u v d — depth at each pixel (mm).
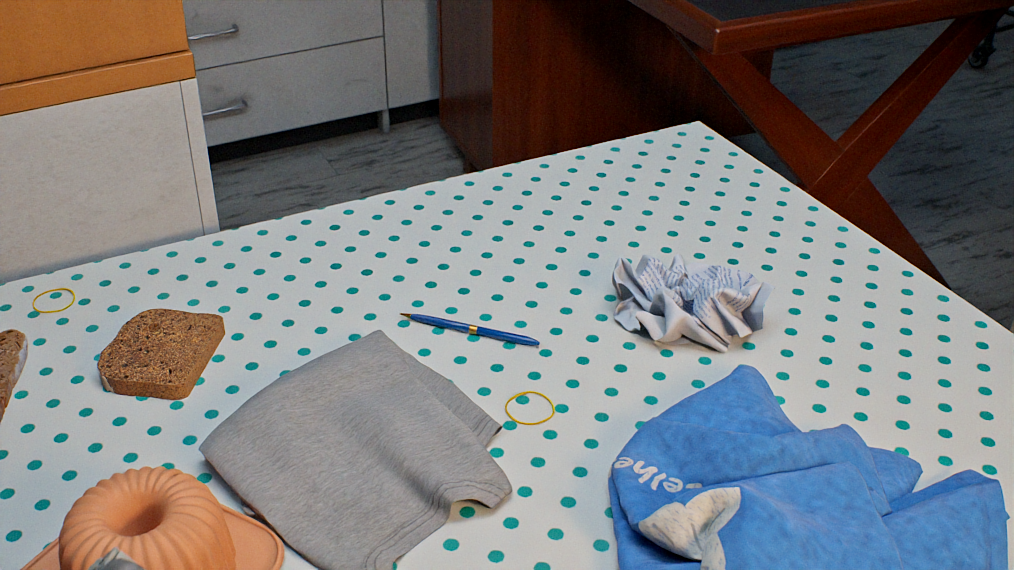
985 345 969
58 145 1080
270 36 2716
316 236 1135
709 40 1633
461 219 1163
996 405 899
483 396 916
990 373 935
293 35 2743
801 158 1965
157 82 1095
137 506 741
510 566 759
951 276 2407
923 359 953
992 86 3303
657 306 987
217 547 723
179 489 737
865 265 1083
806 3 1712
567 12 2487
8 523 791
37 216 1106
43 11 1016
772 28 1650
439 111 2909
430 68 2969
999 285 2375
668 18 1729
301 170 2846
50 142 1075
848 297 1036
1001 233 2563
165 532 702
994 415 888
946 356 956
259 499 789
